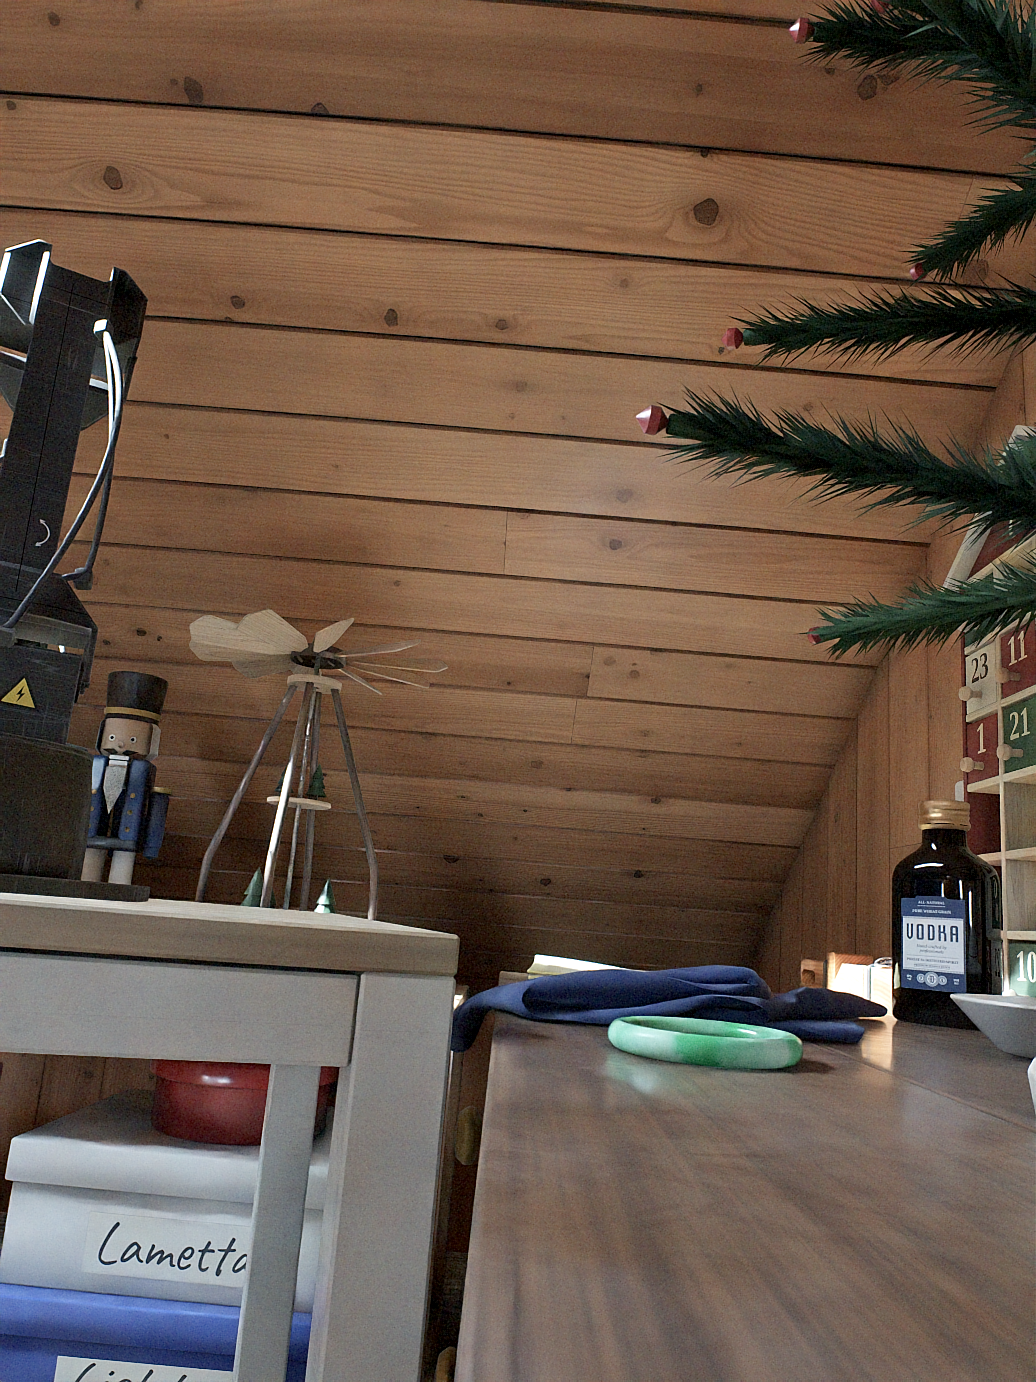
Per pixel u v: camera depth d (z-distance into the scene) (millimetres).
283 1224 738
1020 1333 116
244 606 1212
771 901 1603
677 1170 185
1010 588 365
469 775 1418
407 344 960
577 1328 109
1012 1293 130
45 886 480
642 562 1133
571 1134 210
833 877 1329
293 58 790
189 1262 840
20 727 556
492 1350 101
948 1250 147
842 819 1312
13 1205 849
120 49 791
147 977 347
